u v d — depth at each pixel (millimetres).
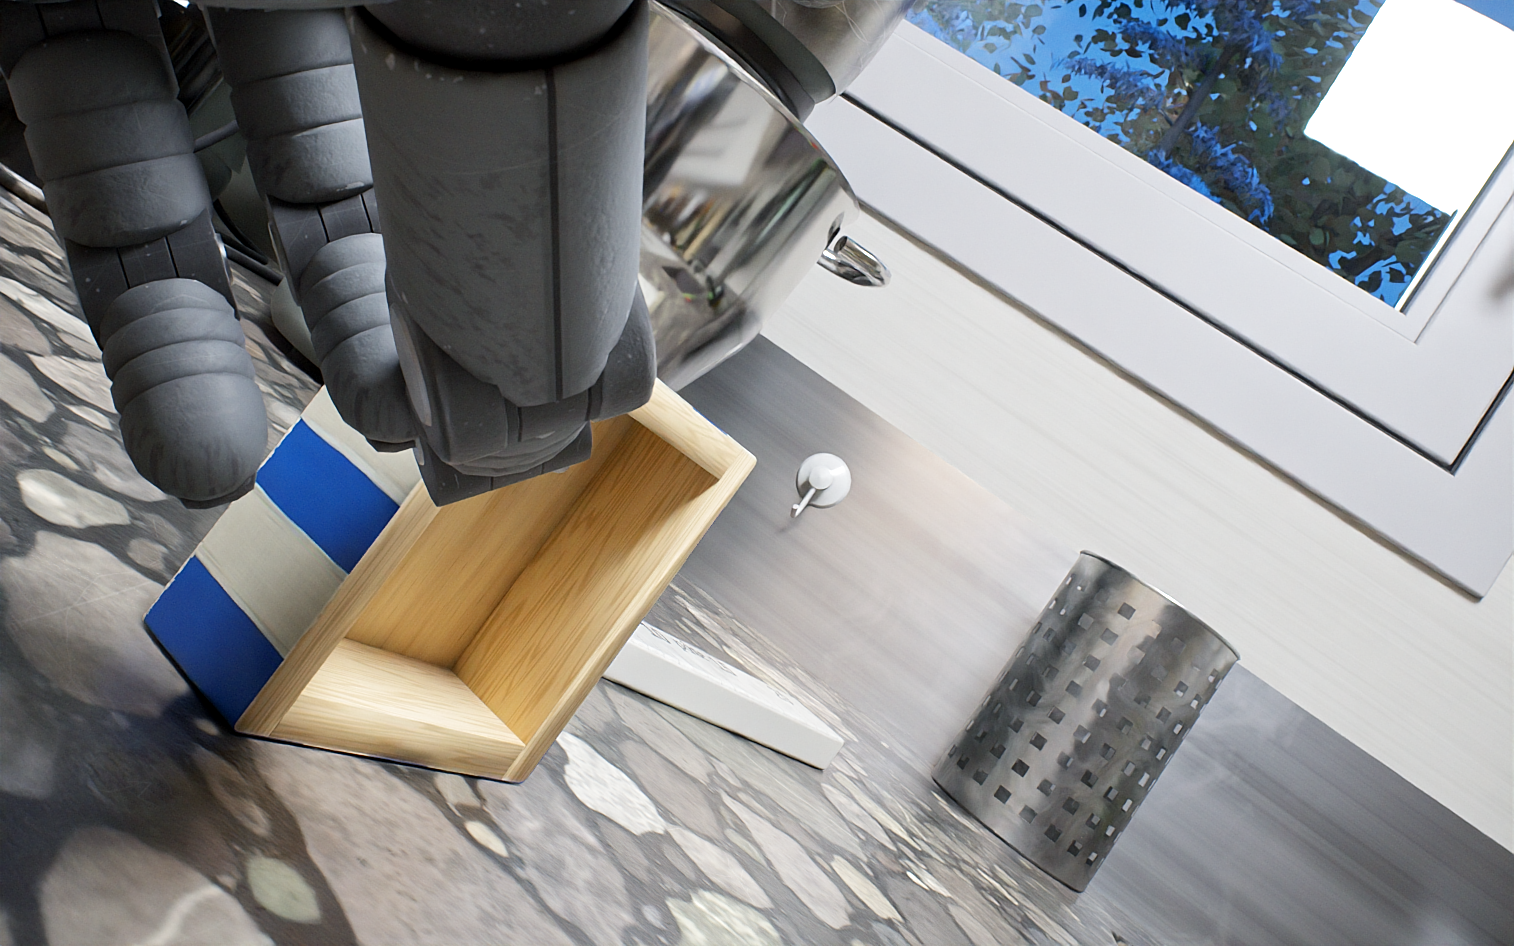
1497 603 879
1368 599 891
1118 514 929
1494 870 837
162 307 150
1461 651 875
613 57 104
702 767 401
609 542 274
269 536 210
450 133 103
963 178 999
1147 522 925
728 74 609
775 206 639
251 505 214
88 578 217
